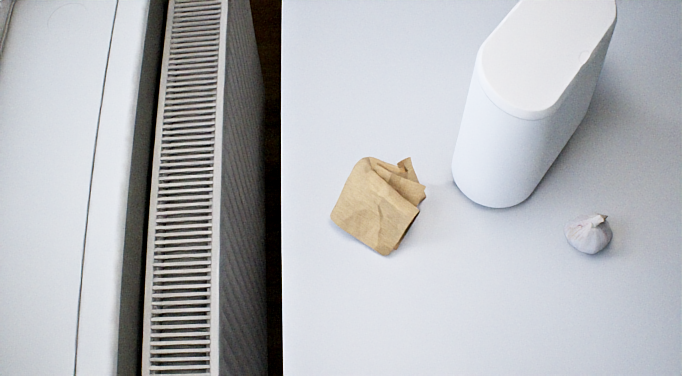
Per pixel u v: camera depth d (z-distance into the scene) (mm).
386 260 966
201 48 1200
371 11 1161
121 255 862
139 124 1156
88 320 814
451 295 942
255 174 1565
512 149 867
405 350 910
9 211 880
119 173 902
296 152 1044
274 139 2017
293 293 948
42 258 850
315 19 1156
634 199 998
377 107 1076
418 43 1129
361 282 953
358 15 1158
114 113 943
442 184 1016
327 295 946
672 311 920
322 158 1039
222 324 1020
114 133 929
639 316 919
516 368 895
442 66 1108
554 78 828
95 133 930
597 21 869
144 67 1200
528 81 819
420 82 1095
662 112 1065
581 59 847
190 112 1142
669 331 908
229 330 1078
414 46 1127
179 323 1016
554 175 1018
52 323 812
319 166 1033
